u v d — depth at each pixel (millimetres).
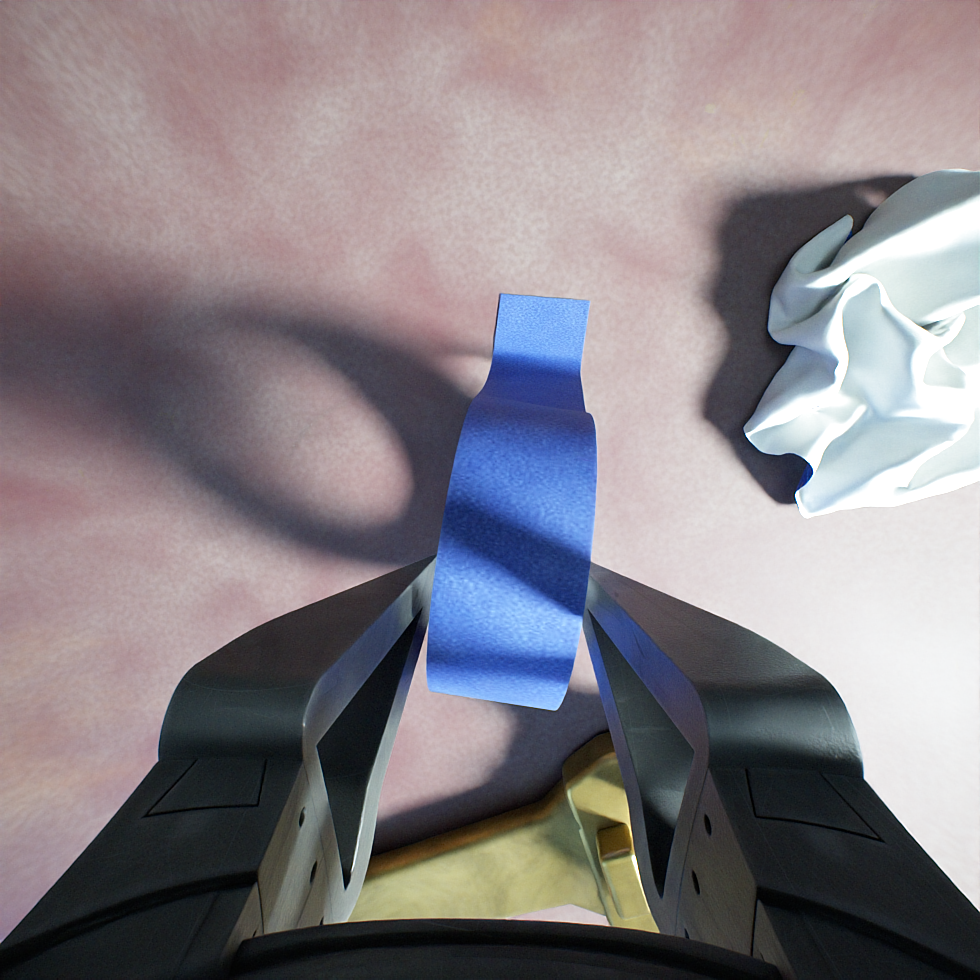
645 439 195
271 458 202
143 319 200
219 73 192
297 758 66
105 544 208
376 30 188
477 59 187
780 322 187
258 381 200
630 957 53
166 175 195
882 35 182
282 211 194
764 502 195
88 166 196
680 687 74
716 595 199
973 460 175
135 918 55
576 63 186
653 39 184
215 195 195
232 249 196
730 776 65
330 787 93
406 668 116
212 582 207
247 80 191
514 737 207
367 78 189
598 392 195
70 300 201
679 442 195
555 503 115
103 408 204
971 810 201
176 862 57
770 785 64
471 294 194
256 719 66
